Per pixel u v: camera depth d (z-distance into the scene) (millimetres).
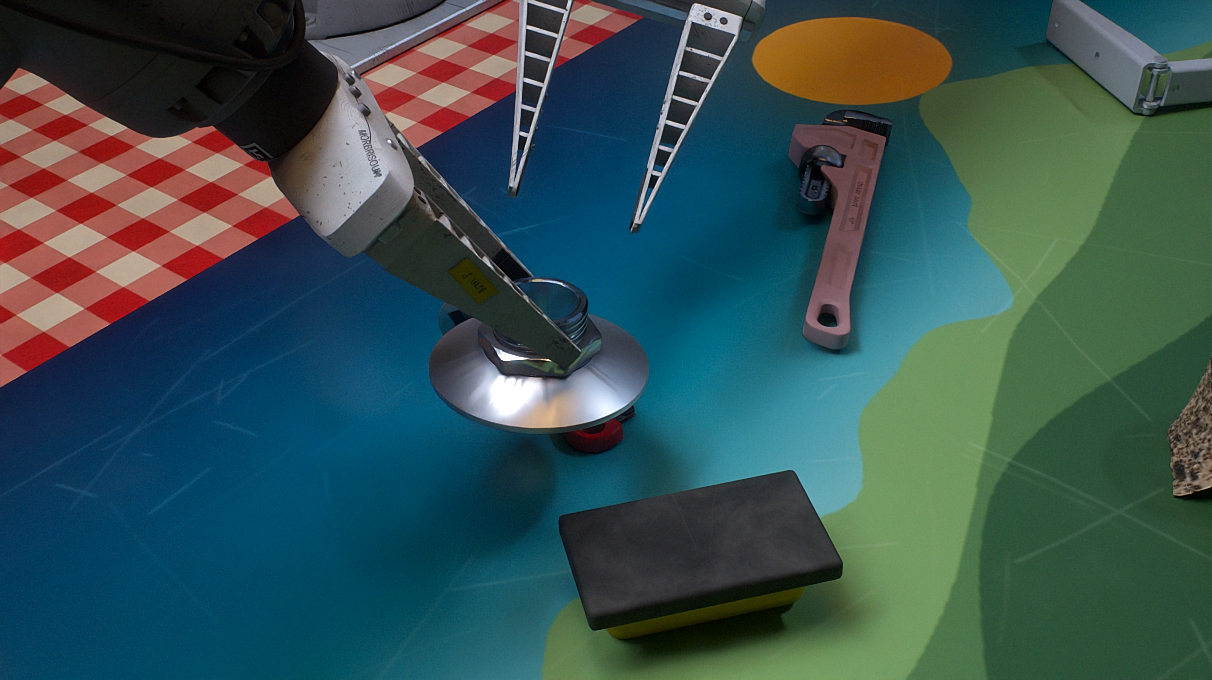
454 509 755
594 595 647
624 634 669
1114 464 761
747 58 1163
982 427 789
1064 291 888
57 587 721
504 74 1160
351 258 951
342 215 582
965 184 994
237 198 1021
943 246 934
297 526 749
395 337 879
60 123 1124
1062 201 971
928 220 959
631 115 1094
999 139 1042
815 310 853
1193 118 1055
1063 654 661
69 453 804
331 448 798
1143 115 1061
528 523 744
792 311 883
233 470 787
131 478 785
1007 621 678
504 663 670
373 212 582
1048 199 974
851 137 1011
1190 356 832
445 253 618
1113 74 1074
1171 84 1046
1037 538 720
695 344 861
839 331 838
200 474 785
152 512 763
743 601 675
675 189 1005
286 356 868
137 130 581
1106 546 714
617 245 951
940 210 968
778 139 1055
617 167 1032
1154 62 1037
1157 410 795
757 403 814
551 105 1113
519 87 760
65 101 1154
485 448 793
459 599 704
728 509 688
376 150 585
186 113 567
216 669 674
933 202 977
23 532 754
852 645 670
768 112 1089
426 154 1059
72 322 907
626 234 961
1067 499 742
